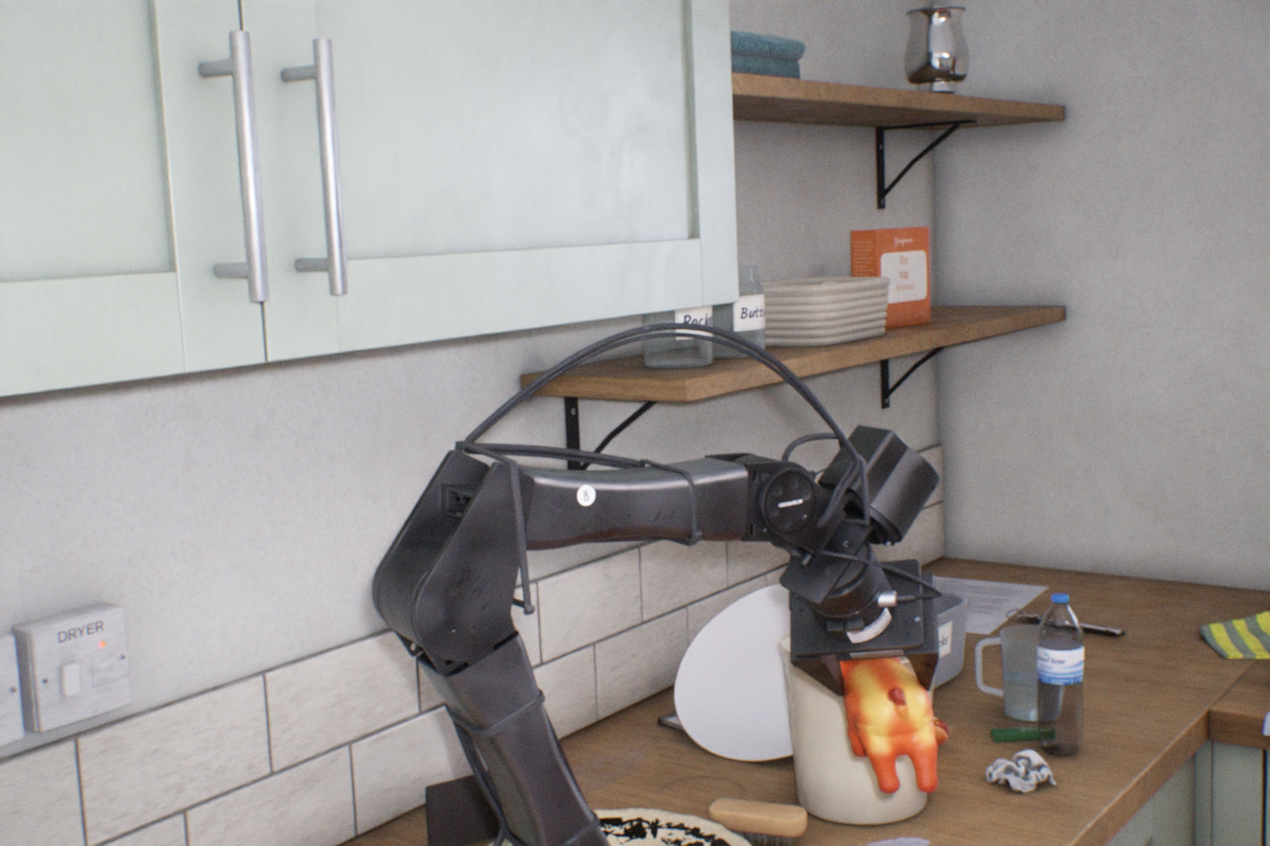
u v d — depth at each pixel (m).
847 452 1.121
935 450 2.576
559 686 1.769
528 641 1.719
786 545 1.081
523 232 1.234
